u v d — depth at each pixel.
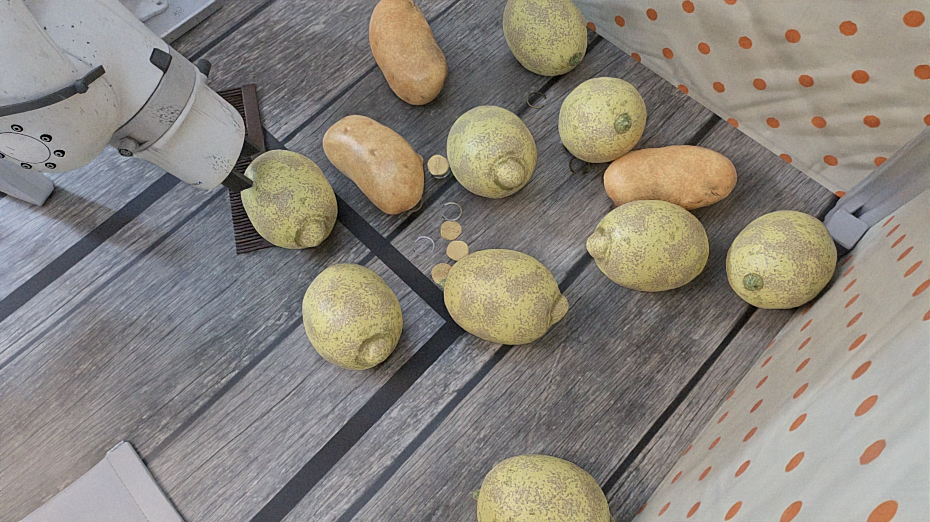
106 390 0.498
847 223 0.515
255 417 0.488
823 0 0.440
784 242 0.455
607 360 0.502
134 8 0.616
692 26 0.537
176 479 0.472
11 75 0.298
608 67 0.612
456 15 0.639
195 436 0.483
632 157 0.515
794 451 0.288
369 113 0.595
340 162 0.534
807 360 0.380
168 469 0.474
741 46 0.515
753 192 0.558
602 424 0.483
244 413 0.489
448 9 0.642
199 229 0.550
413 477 0.470
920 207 0.430
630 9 0.574
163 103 0.391
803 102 0.511
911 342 0.270
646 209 0.476
